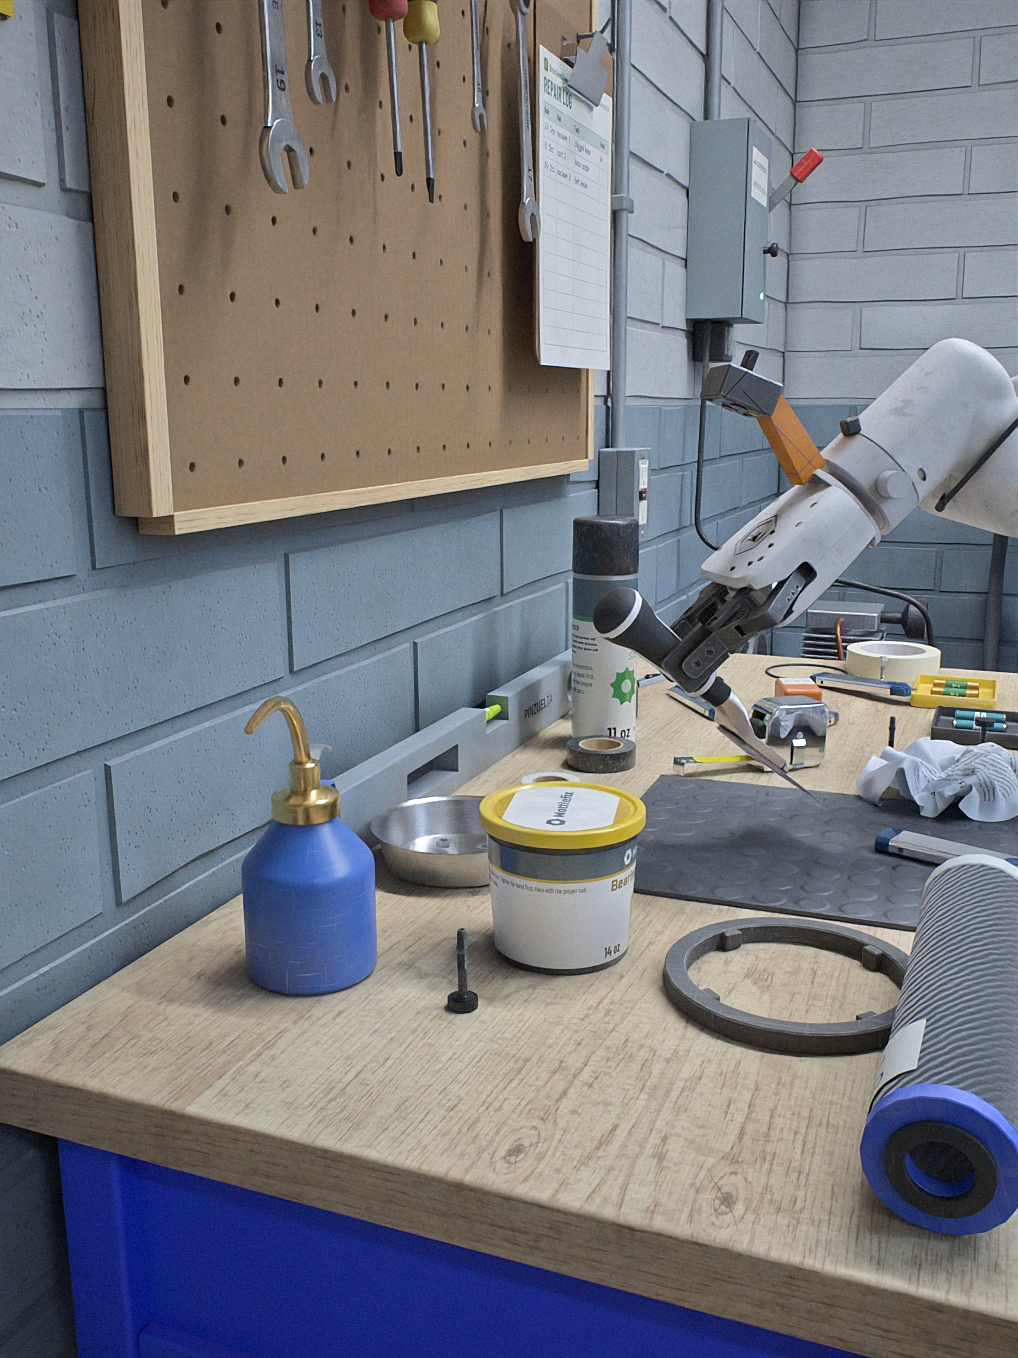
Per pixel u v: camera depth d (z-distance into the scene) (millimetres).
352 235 883
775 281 2515
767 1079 615
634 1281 513
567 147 1182
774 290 2512
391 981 721
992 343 2516
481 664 1228
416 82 955
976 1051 516
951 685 1416
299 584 898
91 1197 654
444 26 992
